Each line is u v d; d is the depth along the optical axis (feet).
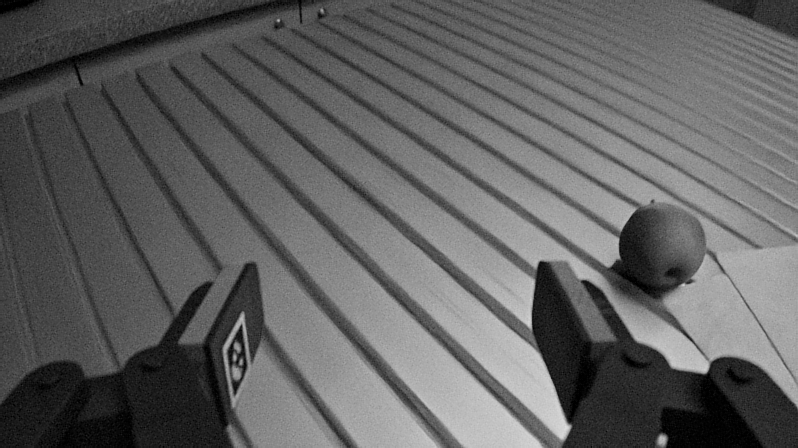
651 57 2.261
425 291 1.184
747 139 1.772
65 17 2.254
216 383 0.331
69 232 1.306
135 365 0.292
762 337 1.079
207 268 1.221
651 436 0.220
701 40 2.489
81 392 0.277
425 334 1.093
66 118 1.755
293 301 1.153
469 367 1.079
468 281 1.225
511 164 1.594
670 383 0.298
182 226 1.336
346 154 1.590
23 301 1.169
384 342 1.076
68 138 1.650
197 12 2.496
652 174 1.554
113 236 1.295
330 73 2.013
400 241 1.306
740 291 1.179
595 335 0.325
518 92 1.929
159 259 1.238
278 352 1.096
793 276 1.219
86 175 1.493
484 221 1.369
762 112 1.937
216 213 1.372
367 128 1.706
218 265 1.274
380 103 1.835
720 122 1.837
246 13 2.807
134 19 2.310
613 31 2.508
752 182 1.549
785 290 1.182
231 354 0.358
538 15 2.604
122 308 1.120
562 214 1.398
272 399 0.969
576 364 0.333
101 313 1.107
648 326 1.113
